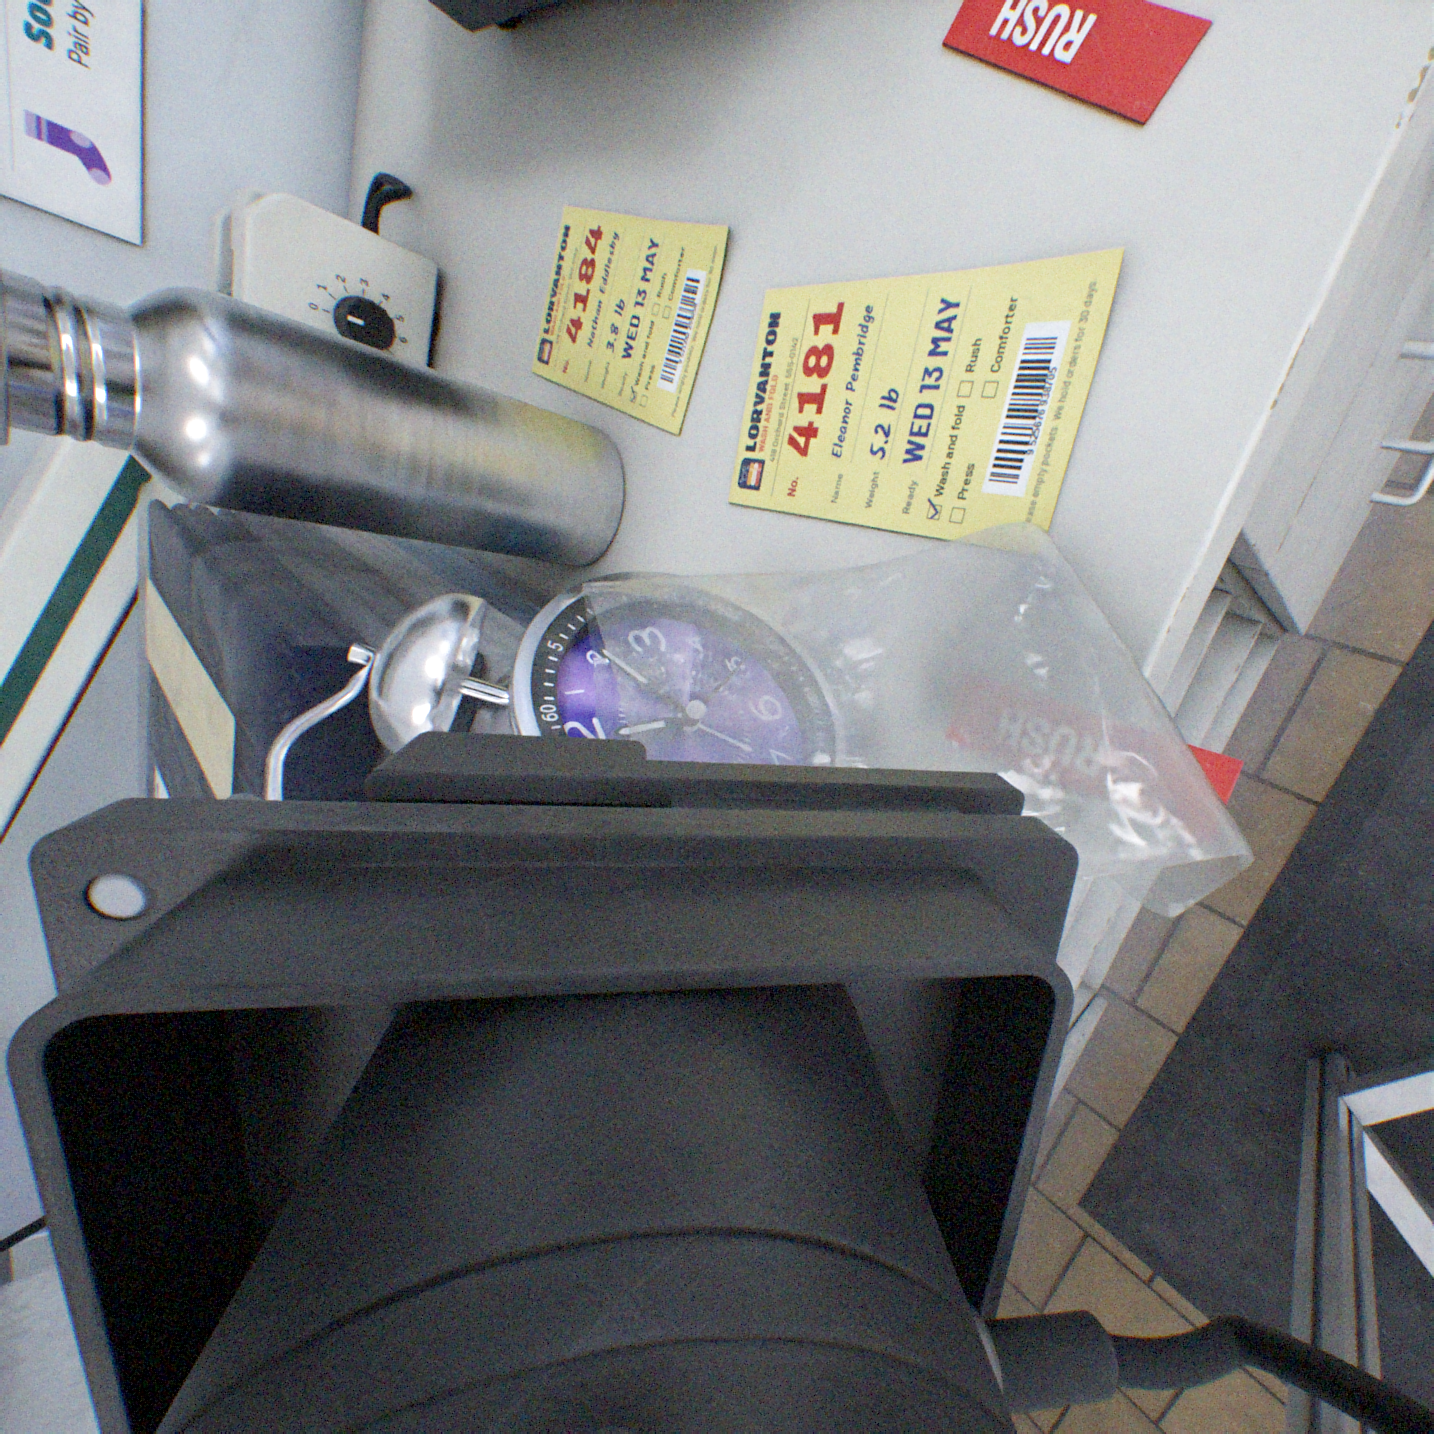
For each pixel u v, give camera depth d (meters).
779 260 0.266
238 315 0.220
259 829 0.061
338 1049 0.069
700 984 0.055
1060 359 0.199
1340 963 0.873
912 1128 0.090
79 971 0.061
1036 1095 0.068
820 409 0.256
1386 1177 0.747
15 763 0.397
